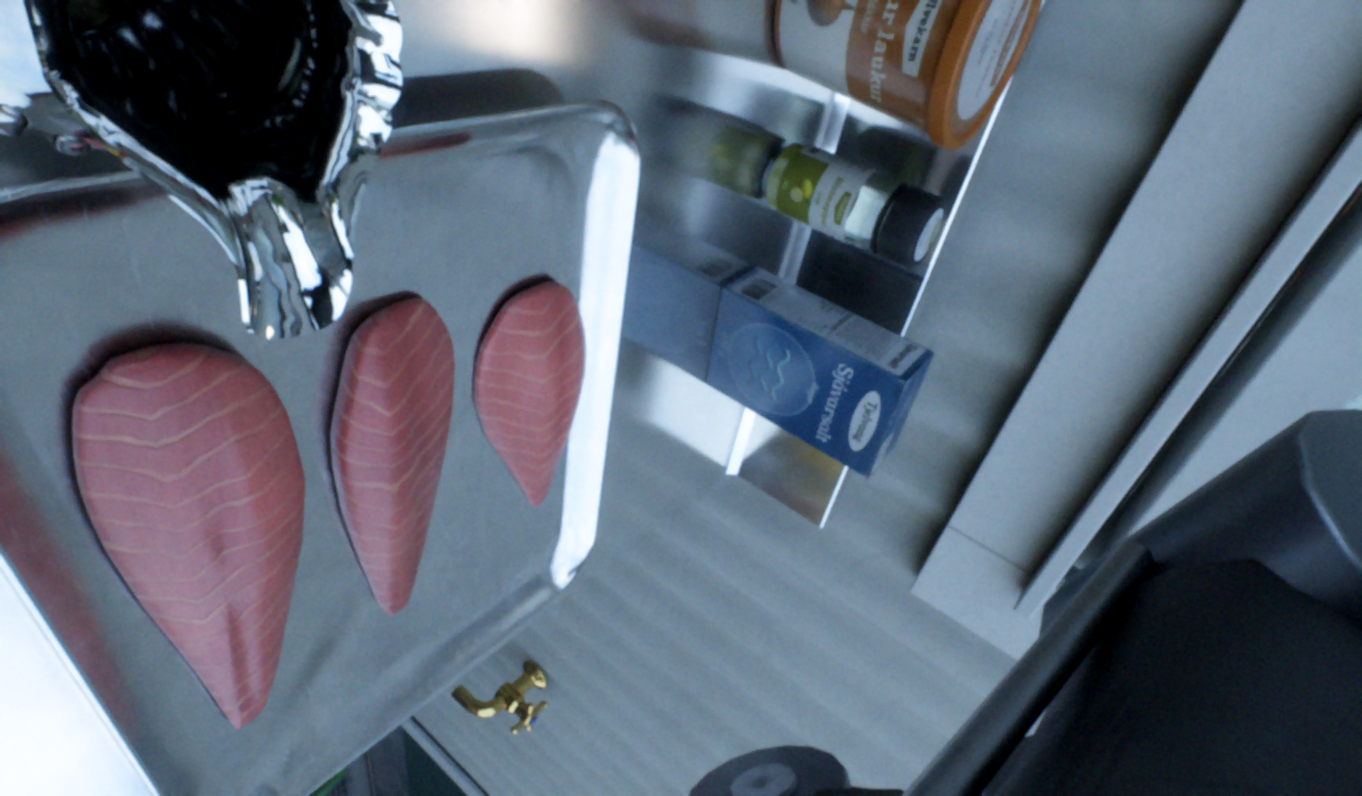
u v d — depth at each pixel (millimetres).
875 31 332
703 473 610
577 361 338
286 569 262
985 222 492
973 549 574
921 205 391
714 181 398
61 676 235
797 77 413
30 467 190
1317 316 414
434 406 287
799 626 763
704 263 434
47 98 114
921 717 712
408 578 334
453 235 266
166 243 191
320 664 327
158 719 264
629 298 388
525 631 1195
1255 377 444
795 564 731
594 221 320
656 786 1114
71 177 155
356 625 334
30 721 234
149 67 152
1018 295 515
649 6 294
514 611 429
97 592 222
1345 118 352
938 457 604
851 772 805
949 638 663
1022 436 514
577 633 1061
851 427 454
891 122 454
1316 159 364
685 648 941
